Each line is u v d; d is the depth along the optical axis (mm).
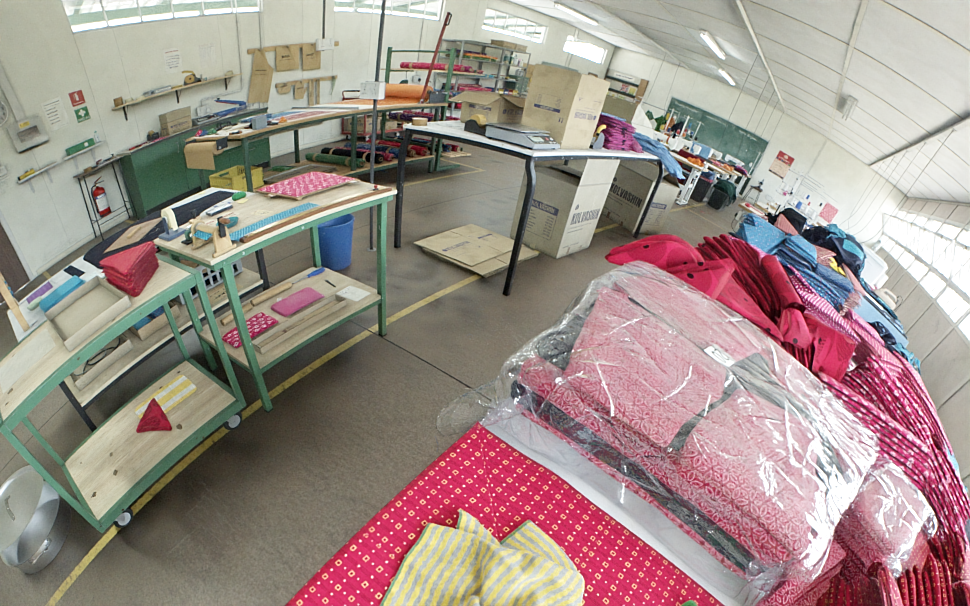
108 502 1216
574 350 561
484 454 629
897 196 4044
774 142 5084
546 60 4473
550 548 569
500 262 2444
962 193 1661
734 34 1629
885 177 3844
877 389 878
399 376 1875
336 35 2186
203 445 1561
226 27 1328
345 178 1264
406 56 3095
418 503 576
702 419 547
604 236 3094
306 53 2219
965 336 1887
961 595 543
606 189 2336
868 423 838
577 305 2408
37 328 770
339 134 3840
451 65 2127
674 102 5562
